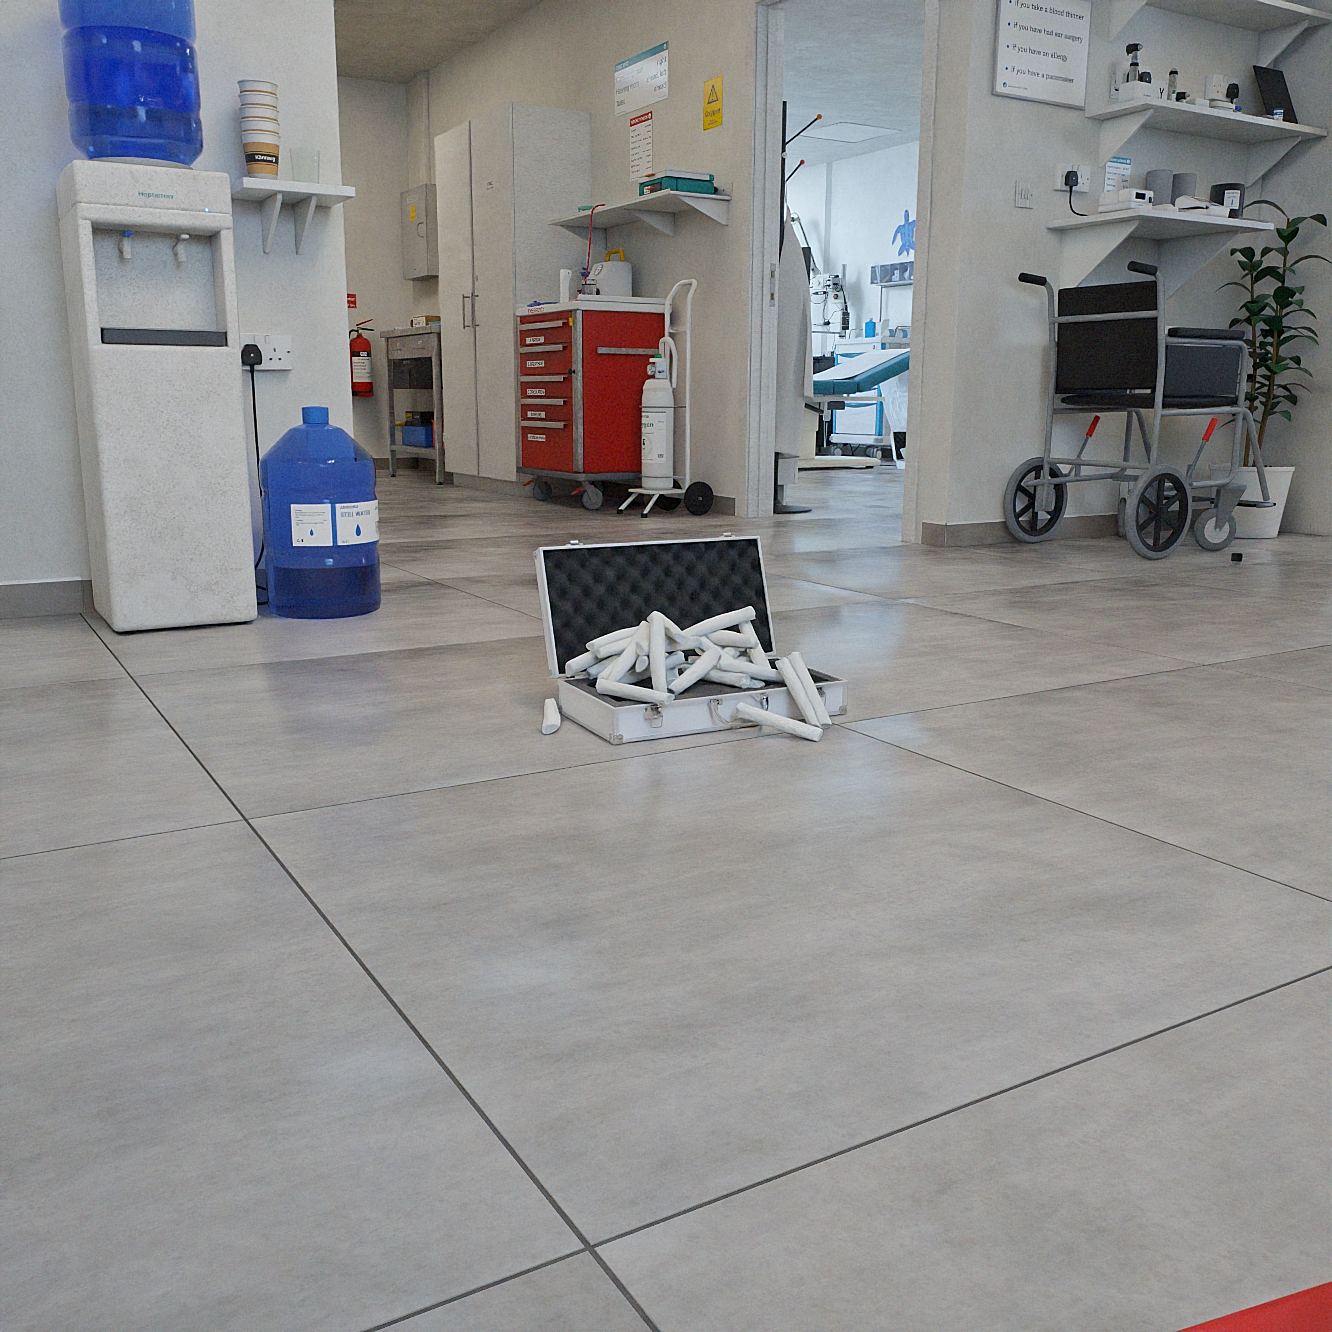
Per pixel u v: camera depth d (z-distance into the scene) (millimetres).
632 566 2186
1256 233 4969
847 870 1407
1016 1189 842
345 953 1192
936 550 4330
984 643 2703
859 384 8908
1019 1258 775
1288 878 1390
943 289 4300
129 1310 727
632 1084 968
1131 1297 742
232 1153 877
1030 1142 895
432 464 8659
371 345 8586
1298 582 3622
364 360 8411
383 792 1673
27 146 2796
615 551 2177
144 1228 798
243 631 2796
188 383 2707
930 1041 1035
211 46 2948
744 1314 726
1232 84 4668
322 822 1555
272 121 2915
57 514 2961
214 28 2944
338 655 2547
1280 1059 1009
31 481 2921
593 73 6211
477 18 6897
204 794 1661
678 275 5733
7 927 1246
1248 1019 1074
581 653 2113
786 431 5668
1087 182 4410
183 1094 951
